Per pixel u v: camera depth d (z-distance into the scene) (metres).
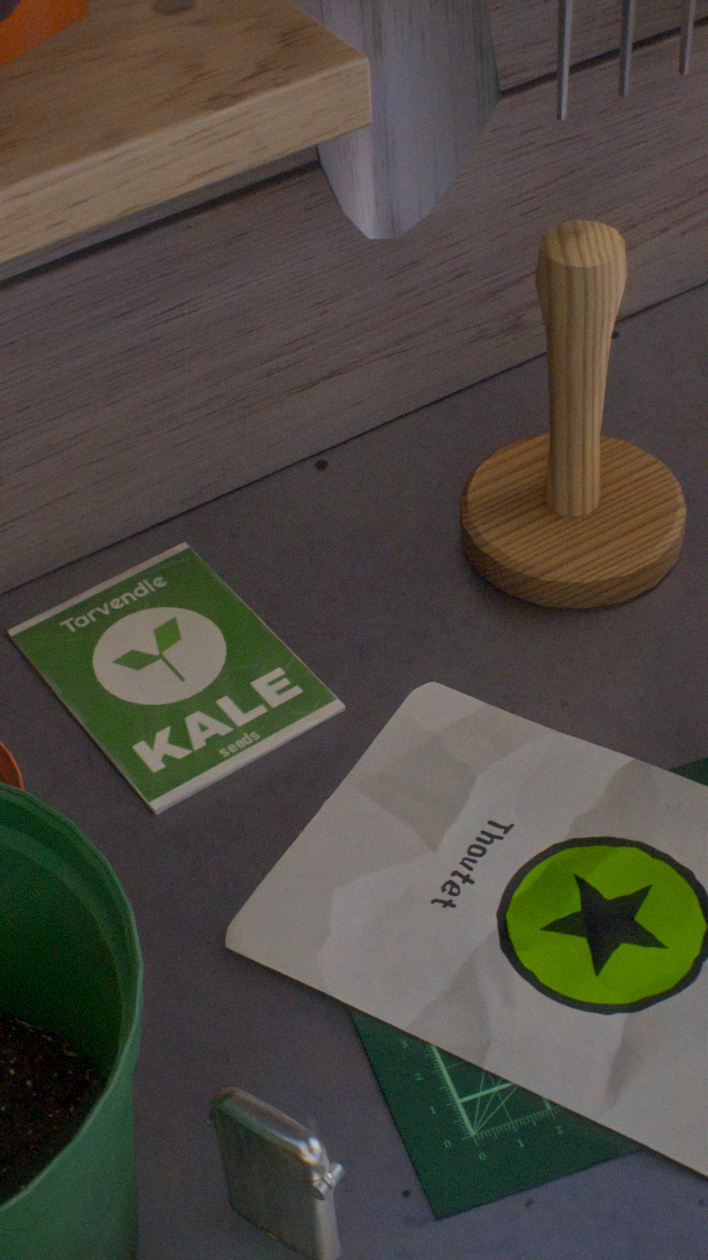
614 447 0.776
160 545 0.778
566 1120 0.581
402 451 0.811
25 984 0.556
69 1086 0.545
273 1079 0.601
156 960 0.636
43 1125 0.540
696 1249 0.552
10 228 0.484
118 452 0.750
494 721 0.698
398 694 0.713
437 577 0.756
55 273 0.682
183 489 0.782
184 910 0.649
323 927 0.636
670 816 0.660
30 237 0.489
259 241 0.724
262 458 0.796
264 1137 0.519
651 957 0.620
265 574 0.763
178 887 0.656
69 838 0.499
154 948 0.639
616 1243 0.555
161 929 0.644
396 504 0.787
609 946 0.624
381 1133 0.585
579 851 0.652
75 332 0.703
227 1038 0.613
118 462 0.754
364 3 0.646
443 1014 0.609
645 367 0.842
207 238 0.709
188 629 0.739
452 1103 0.588
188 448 0.769
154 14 0.536
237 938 0.636
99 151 0.486
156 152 0.494
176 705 0.712
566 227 0.673
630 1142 0.574
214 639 0.735
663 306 0.872
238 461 0.789
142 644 0.735
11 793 0.508
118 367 0.724
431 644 0.730
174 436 0.761
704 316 0.865
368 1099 0.594
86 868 0.498
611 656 0.721
